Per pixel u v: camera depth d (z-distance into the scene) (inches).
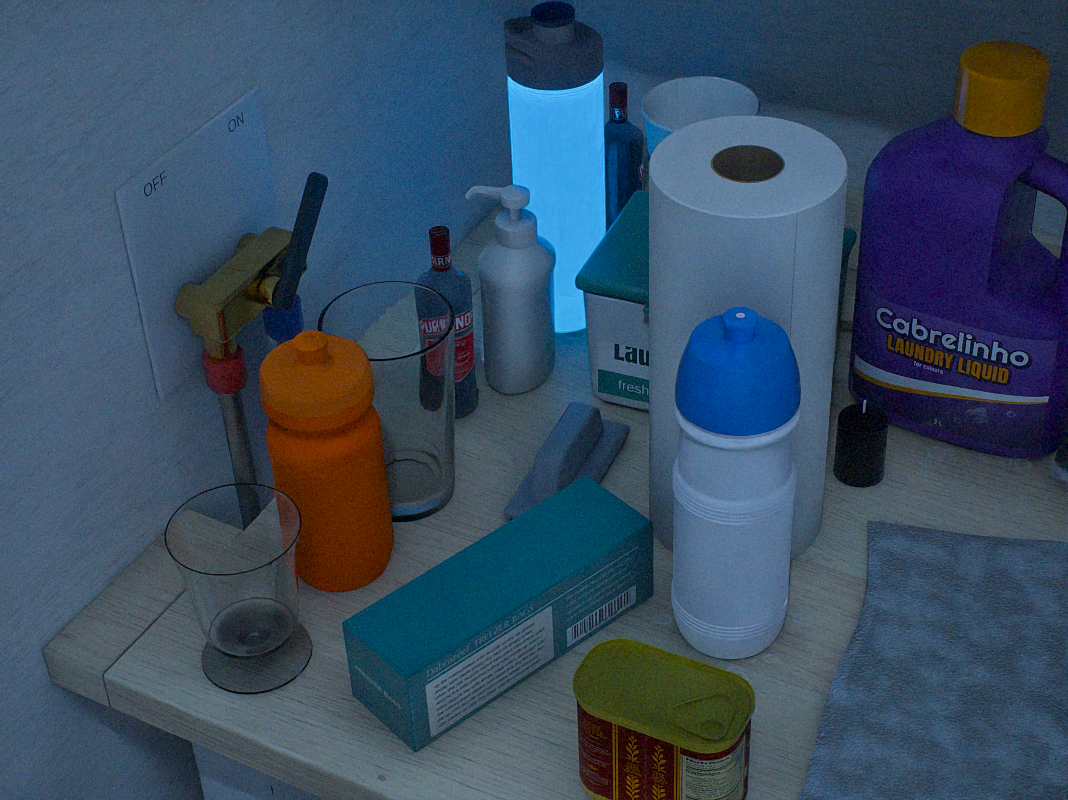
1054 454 51.22
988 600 46.55
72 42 41.70
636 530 45.57
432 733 43.58
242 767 48.82
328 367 44.61
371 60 53.21
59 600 47.02
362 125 53.75
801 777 42.48
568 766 43.02
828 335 44.54
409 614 43.57
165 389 48.27
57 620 47.18
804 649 45.69
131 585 48.50
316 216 48.01
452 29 56.89
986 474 50.66
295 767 43.86
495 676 44.25
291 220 51.77
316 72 50.84
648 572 46.69
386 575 48.42
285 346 45.53
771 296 42.53
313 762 43.45
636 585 46.60
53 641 46.97
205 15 45.75
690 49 57.90
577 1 58.99
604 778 41.47
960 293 48.50
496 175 62.27
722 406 40.44
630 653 41.46
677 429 45.88
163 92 45.11
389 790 42.66
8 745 46.79
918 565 47.62
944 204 47.32
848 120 56.53
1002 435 50.51
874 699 44.00
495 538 45.57
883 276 49.74
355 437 45.33
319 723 44.39
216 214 48.15
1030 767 42.26
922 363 50.45
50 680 47.62
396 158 56.01
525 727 44.03
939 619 46.07
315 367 44.45
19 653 46.15
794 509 47.10
